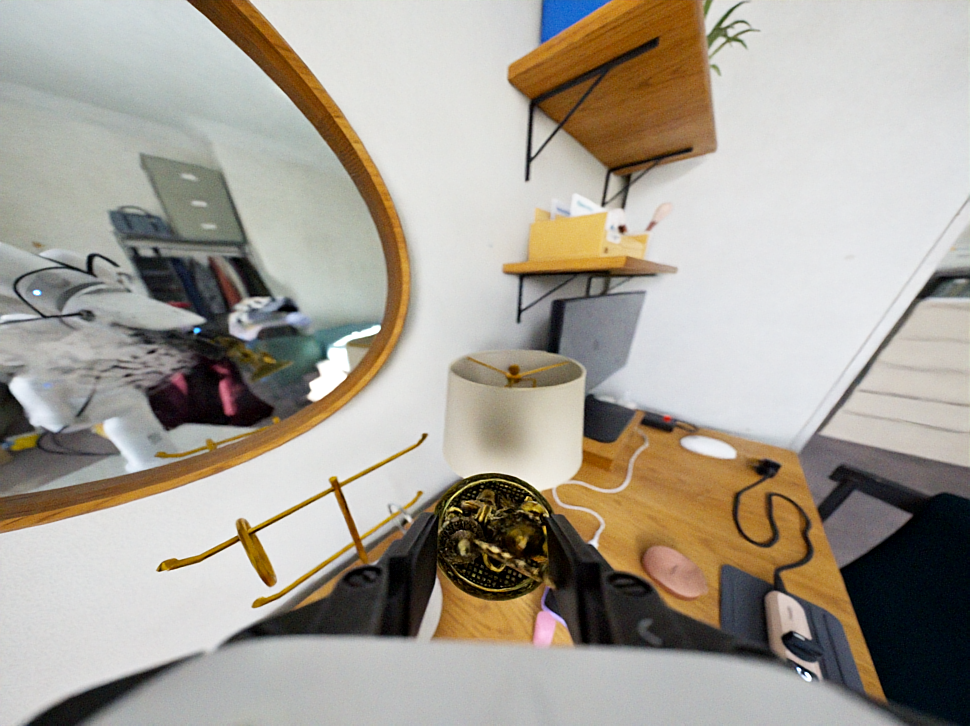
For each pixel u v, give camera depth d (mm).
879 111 480
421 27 276
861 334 583
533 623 330
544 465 296
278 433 277
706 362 777
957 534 429
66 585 214
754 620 328
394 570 73
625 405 801
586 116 452
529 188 476
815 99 515
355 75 249
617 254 450
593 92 395
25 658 210
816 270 590
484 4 316
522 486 177
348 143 240
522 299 568
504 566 143
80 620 226
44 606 209
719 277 693
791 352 660
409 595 72
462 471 328
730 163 612
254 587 329
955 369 1381
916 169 478
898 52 451
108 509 218
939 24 424
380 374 368
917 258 508
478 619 335
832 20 477
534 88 385
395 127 287
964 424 1392
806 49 503
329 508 374
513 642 313
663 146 556
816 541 429
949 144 452
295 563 361
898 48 450
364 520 430
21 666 210
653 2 269
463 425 304
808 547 416
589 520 472
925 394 1439
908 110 463
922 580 442
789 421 709
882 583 470
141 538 238
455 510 137
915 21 434
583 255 402
